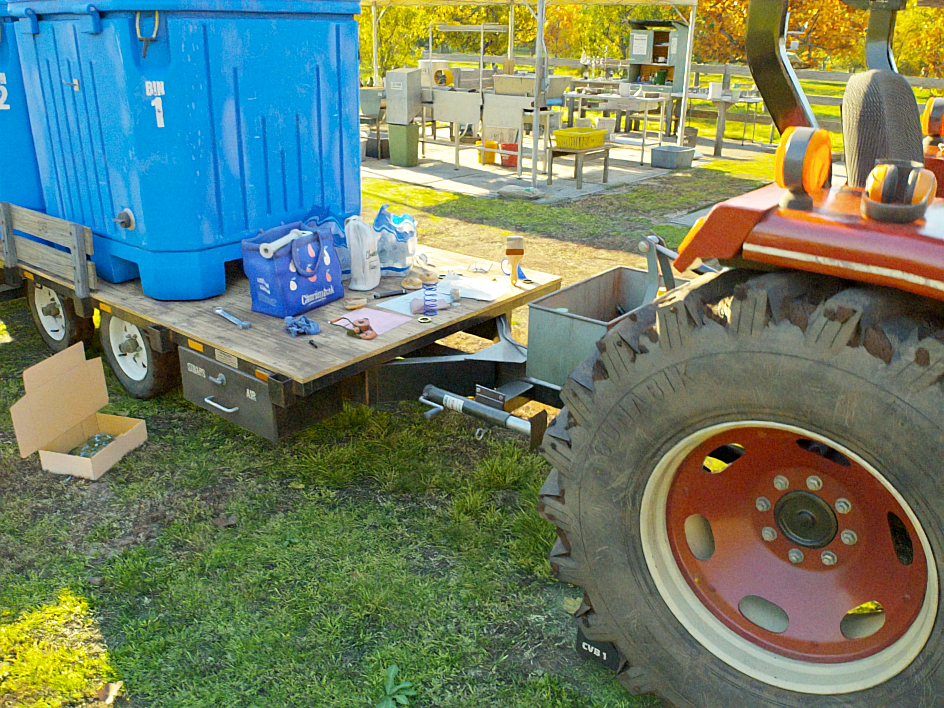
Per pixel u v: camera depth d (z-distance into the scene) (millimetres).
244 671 2187
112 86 3062
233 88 3203
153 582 2550
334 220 3708
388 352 2948
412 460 3255
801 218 1513
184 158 3116
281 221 3554
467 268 3876
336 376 2768
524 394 2960
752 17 1696
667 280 2645
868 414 1480
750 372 1605
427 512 2947
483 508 2922
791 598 1890
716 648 1883
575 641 2340
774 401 1597
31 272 3817
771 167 10752
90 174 3374
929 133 2577
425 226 7187
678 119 14007
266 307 3210
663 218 7701
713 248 1611
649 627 1962
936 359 1379
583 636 2264
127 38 2928
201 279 3317
